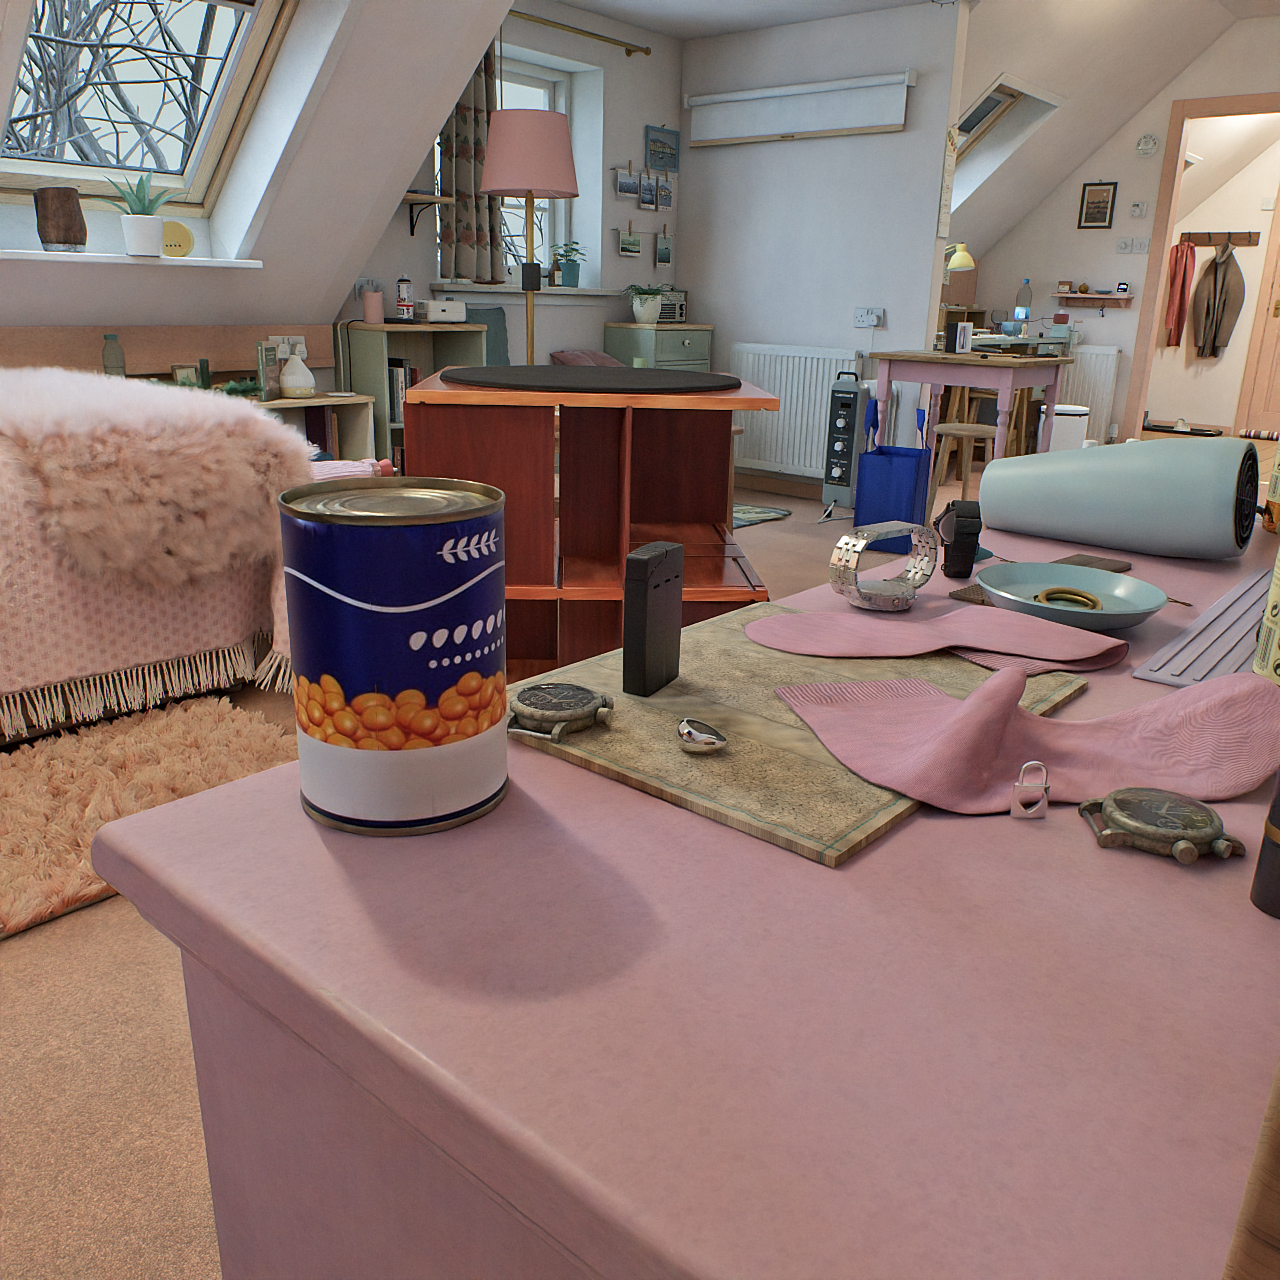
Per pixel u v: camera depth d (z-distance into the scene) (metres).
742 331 5.518
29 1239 1.109
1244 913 0.330
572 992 0.284
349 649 0.343
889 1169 0.229
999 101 5.851
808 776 0.408
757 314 5.438
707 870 0.347
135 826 0.364
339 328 4.210
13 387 2.594
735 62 5.210
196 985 0.382
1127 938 0.316
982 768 0.410
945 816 0.388
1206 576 0.755
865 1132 0.239
